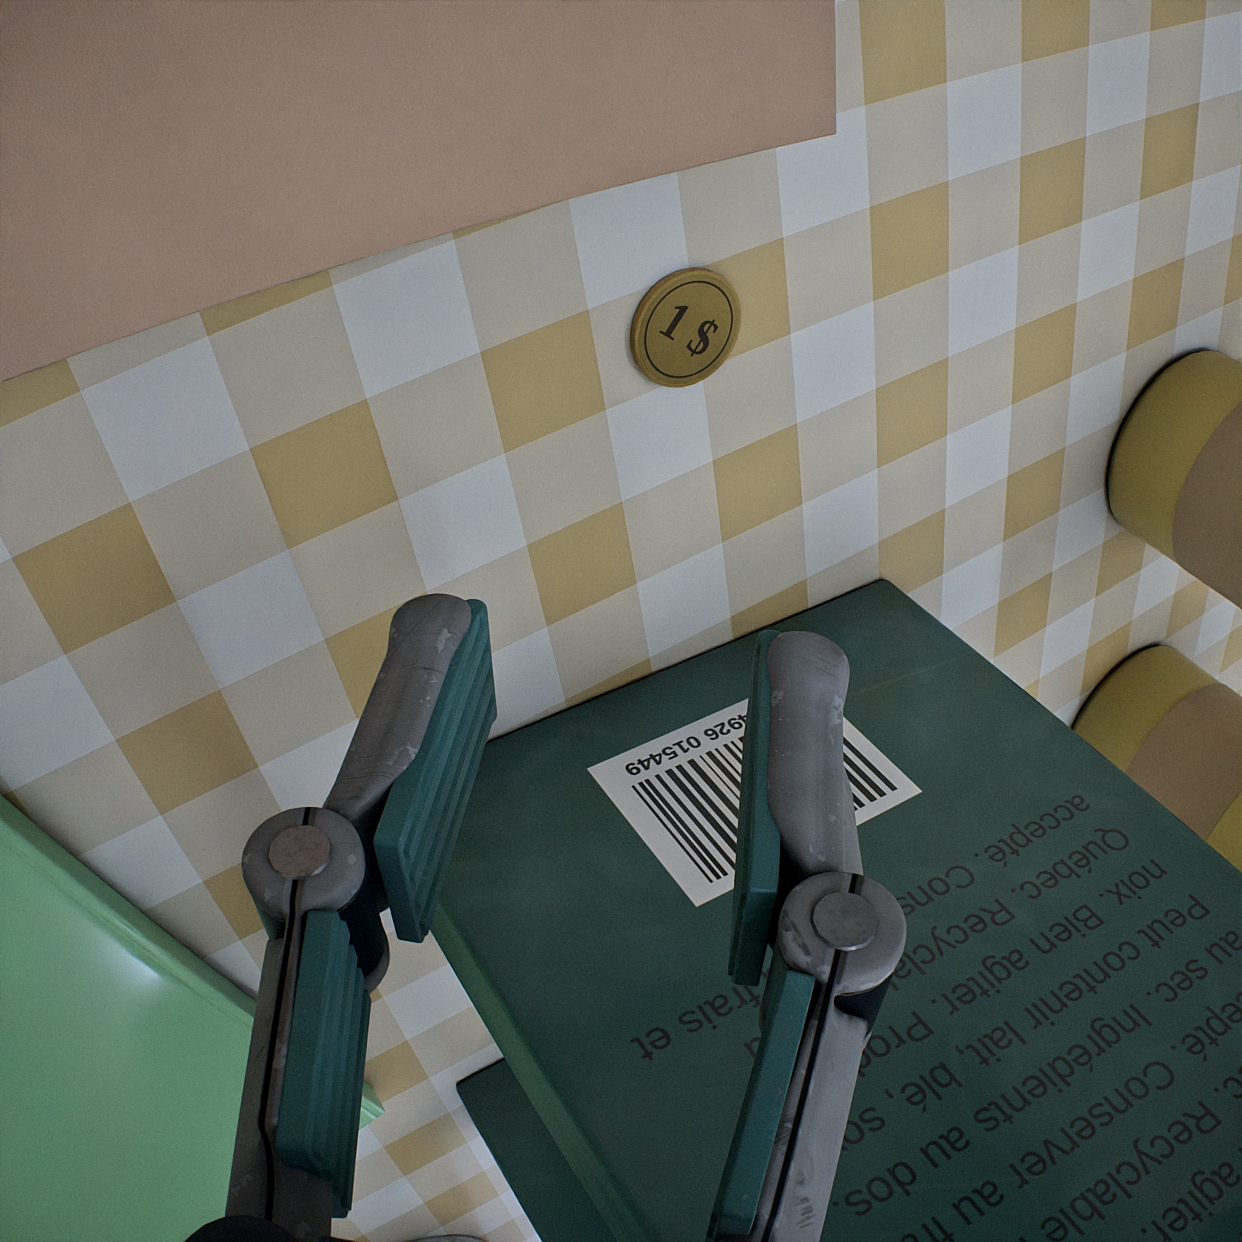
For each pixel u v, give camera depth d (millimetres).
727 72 202
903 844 257
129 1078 274
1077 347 323
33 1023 249
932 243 275
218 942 279
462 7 173
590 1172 215
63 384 192
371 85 173
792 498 297
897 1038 220
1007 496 343
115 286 169
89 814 241
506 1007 230
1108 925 236
